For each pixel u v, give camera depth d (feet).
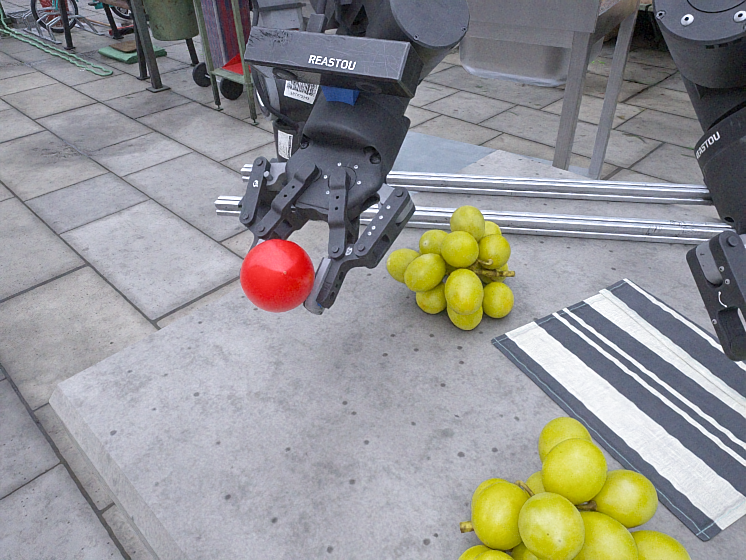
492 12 4.908
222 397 1.574
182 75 13.144
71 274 6.695
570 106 5.013
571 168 7.148
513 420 1.478
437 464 1.377
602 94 11.207
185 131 10.289
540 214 2.200
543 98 11.125
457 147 7.784
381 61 1.162
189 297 6.261
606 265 2.027
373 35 1.312
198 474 1.375
